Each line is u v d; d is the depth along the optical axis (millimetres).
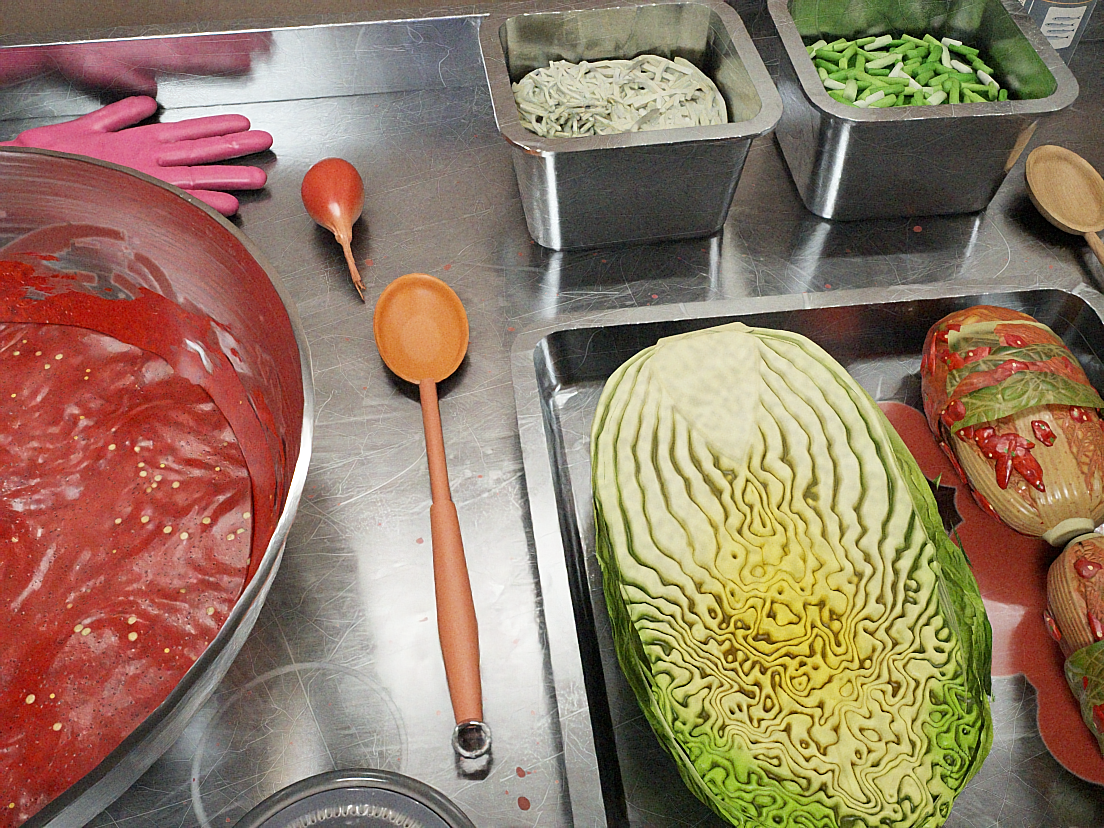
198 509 515
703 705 452
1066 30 751
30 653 466
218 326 550
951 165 687
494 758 485
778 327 622
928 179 696
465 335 629
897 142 665
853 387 527
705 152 643
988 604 538
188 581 490
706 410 527
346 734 491
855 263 699
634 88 713
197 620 478
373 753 485
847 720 442
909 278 691
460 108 800
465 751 476
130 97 771
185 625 476
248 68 778
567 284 682
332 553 552
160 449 538
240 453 536
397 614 530
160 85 778
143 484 524
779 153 772
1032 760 487
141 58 759
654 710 455
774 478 504
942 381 574
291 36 763
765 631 466
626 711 499
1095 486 524
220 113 791
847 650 459
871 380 633
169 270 559
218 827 463
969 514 573
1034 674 514
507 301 671
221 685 505
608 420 532
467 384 627
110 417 550
